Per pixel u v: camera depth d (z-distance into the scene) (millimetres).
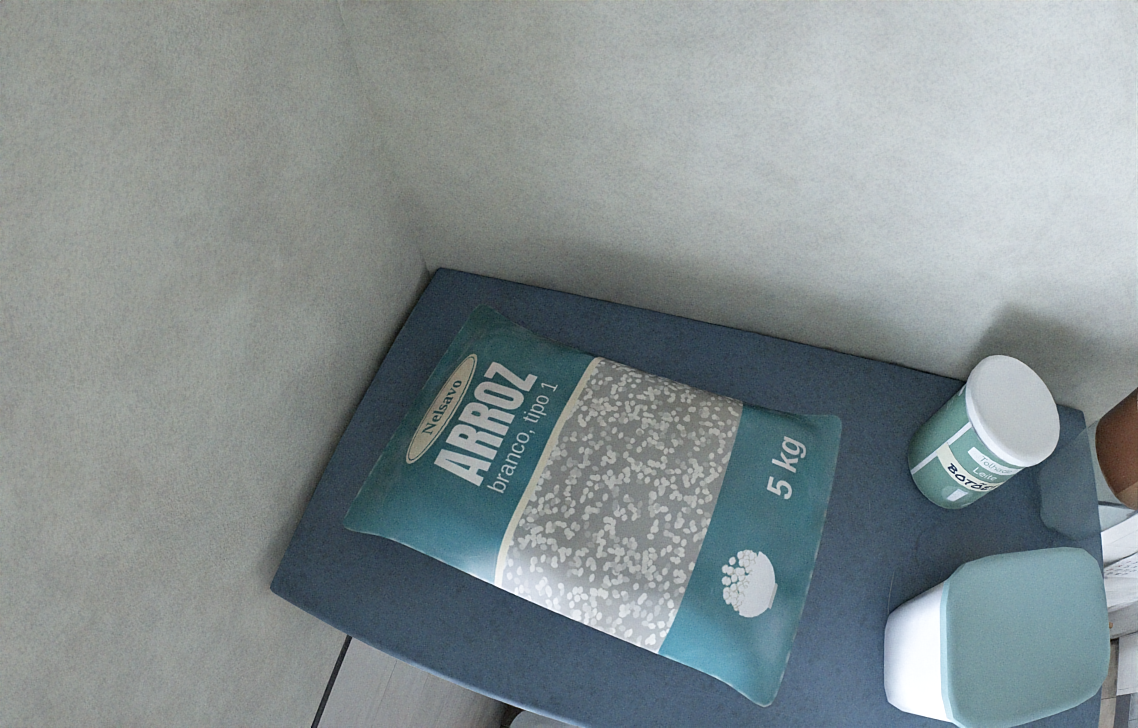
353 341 496
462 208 510
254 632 383
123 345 240
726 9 283
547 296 560
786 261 439
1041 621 228
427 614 370
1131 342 339
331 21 345
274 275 369
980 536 372
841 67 287
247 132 303
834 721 300
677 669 340
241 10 258
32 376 176
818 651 336
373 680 634
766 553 327
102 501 228
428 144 451
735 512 337
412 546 365
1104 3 165
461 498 353
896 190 343
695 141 373
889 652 316
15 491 163
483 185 476
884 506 403
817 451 390
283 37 304
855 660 327
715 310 521
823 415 418
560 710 324
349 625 361
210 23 239
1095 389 406
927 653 259
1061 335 376
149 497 268
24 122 143
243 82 285
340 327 470
